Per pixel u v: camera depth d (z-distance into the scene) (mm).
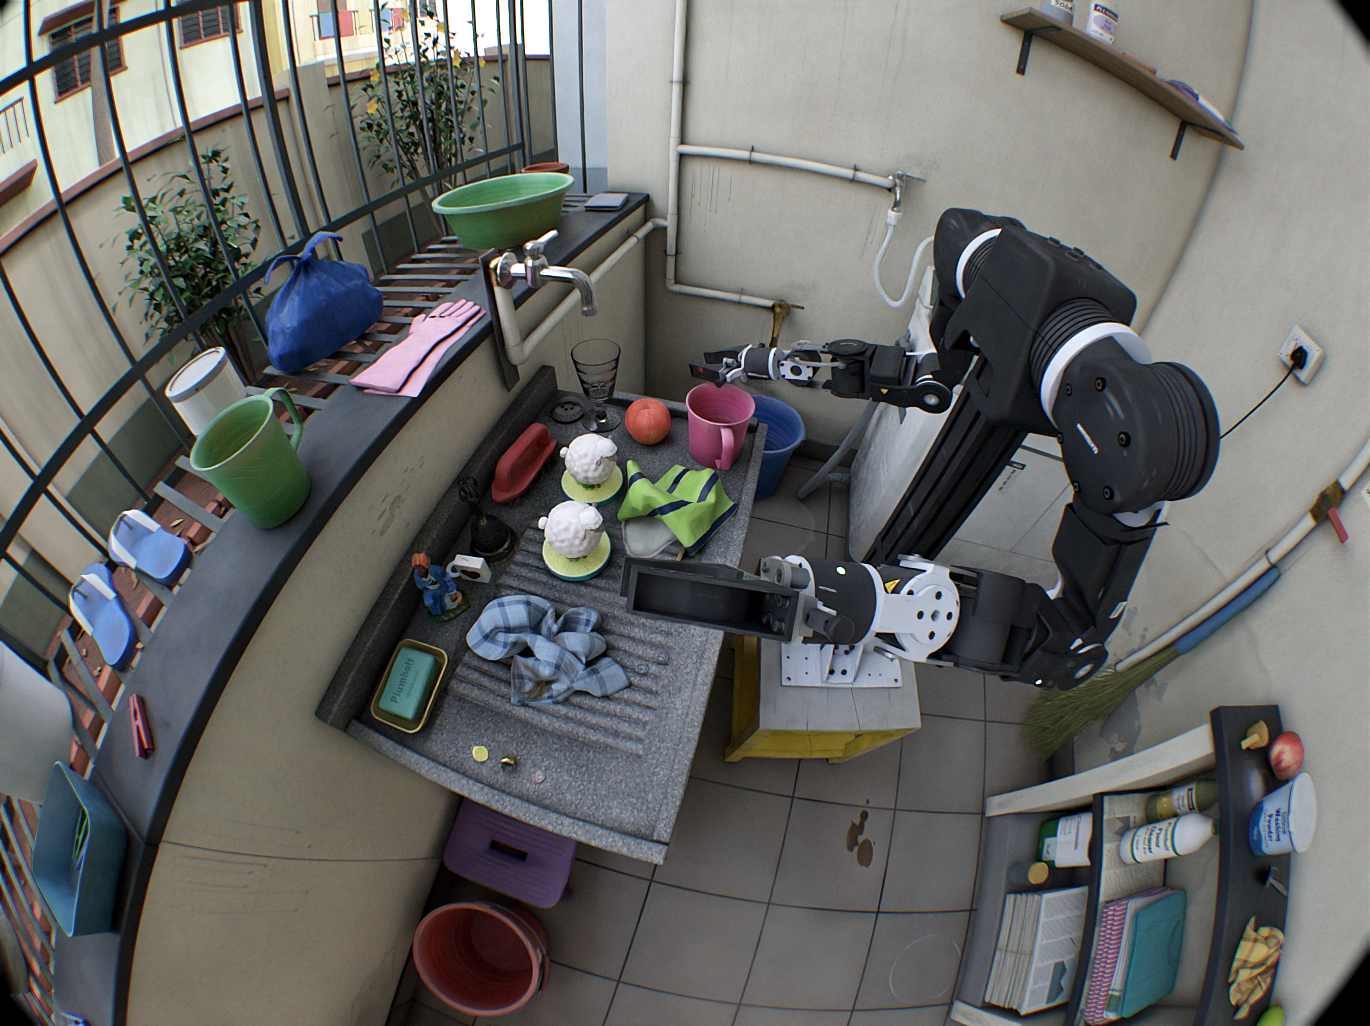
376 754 582
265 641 373
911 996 633
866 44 726
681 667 594
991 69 655
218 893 233
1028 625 293
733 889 887
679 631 628
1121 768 568
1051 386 264
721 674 1274
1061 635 281
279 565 380
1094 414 220
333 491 447
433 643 592
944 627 272
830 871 907
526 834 809
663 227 1259
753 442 860
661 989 703
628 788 489
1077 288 248
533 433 751
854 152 967
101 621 275
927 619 269
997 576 290
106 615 282
